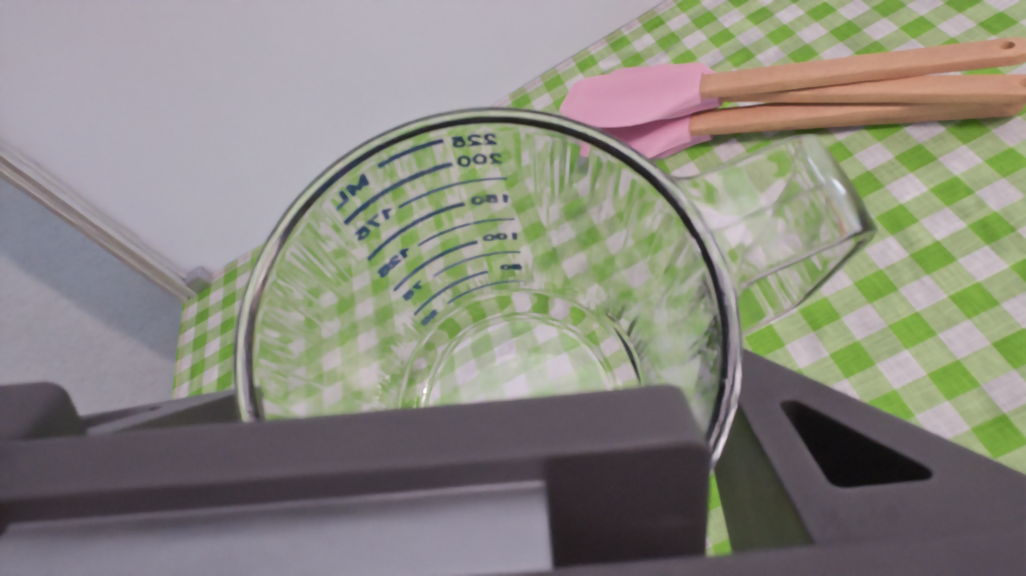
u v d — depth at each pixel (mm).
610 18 639
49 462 54
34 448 55
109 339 1123
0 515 51
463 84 651
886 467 84
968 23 470
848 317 394
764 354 405
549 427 52
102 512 51
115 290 1056
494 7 606
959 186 407
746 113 484
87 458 54
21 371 1131
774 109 475
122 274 1037
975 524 71
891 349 373
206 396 101
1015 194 389
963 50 414
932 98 416
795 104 469
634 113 485
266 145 646
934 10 490
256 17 564
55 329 1084
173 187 653
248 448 53
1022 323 350
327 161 673
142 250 684
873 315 388
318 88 620
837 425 89
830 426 90
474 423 53
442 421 54
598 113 500
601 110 499
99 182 632
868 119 447
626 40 633
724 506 107
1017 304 356
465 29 614
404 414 55
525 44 637
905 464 82
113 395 1217
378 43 604
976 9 473
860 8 523
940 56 417
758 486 88
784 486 79
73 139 598
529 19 621
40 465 53
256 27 570
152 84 582
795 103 470
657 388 55
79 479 51
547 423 52
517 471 50
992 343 351
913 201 415
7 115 570
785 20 553
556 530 53
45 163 607
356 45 601
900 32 493
